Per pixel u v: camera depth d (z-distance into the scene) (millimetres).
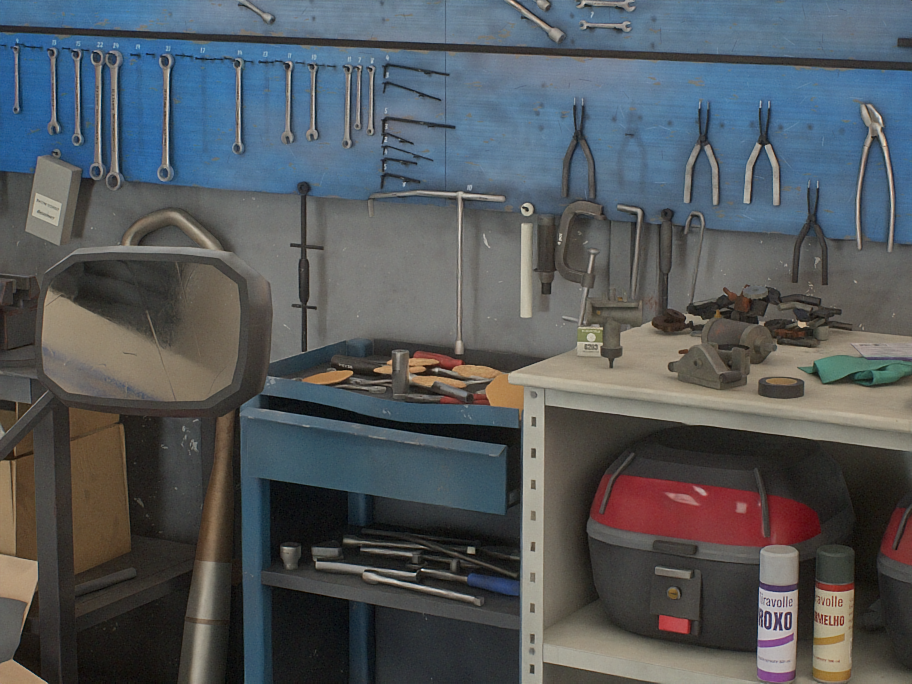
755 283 4187
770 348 3643
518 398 4039
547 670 3783
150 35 4738
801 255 4133
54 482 4307
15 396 4318
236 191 4732
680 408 3498
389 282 4581
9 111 4926
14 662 4342
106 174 4822
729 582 3583
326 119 4526
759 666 3506
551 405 3609
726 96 4096
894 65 3958
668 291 4277
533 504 3651
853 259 4085
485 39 4320
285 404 4400
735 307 3881
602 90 4216
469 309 4498
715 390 3485
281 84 4566
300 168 4576
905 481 3951
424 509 4582
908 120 3936
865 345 3701
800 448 3716
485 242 4456
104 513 4746
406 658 4661
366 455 4104
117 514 4786
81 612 4430
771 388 3432
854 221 4013
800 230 4066
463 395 4095
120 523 4797
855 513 4006
